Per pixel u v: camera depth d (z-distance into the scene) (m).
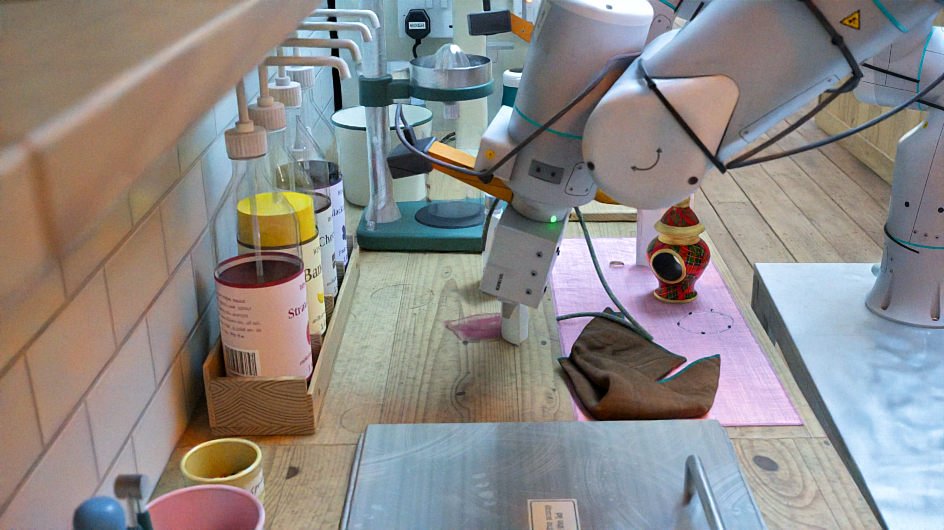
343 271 1.252
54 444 0.706
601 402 1.002
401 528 0.828
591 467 0.904
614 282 1.326
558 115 0.880
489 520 0.836
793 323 1.576
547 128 0.932
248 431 0.995
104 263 0.805
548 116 0.927
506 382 1.087
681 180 0.786
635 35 0.896
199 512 0.813
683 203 1.228
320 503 0.891
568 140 0.933
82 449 0.755
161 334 0.942
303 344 1.002
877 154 4.769
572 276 1.347
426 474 0.899
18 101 0.204
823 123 5.524
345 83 2.036
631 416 0.994
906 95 1.488
